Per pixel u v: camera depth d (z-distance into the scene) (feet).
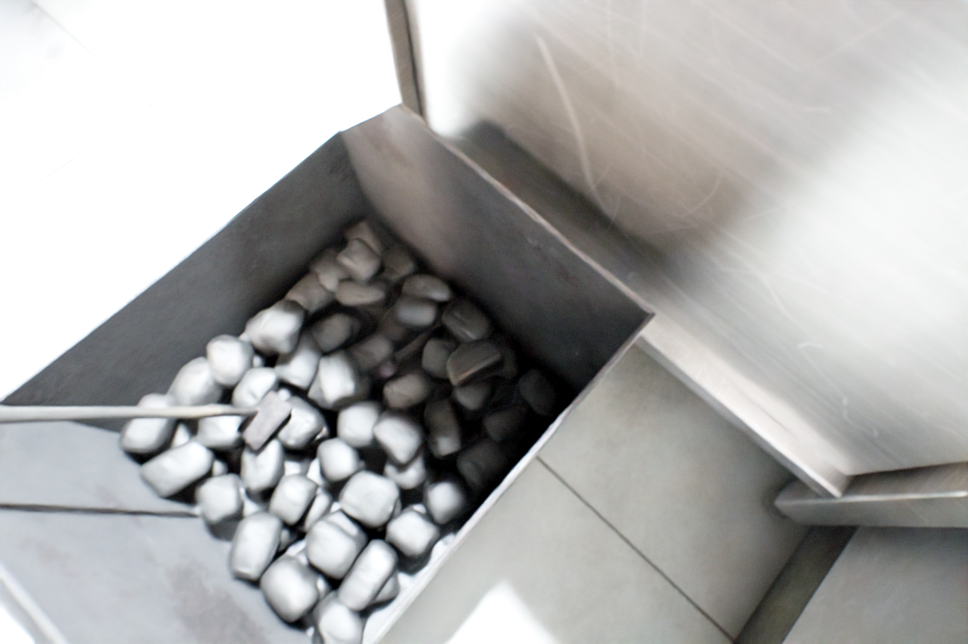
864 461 1.979
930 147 1.082
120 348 2.180
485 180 1.687
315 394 2.388
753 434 2.218
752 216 1.500
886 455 1.868
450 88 2.094
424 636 2.487
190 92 3.277
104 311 2.878
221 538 2.461
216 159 3.156
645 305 1.573
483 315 2.554
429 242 2.519
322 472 2.456
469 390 2.399
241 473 2.551
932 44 0.967
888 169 1.164
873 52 1.032
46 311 2.869
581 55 1.513
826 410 1.910
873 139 1.141
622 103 1.532
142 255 2.973
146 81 3.287
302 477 2.310
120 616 1.510
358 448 2.410
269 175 3.139
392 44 2.007
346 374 2.296
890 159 1.147
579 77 1.577
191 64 3.333
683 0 1.205
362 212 2.823
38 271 2.930
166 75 3.304
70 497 1.799
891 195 1.199
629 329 1.732
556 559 2.594
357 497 2.311
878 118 1.106
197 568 2.059
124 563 1.724
